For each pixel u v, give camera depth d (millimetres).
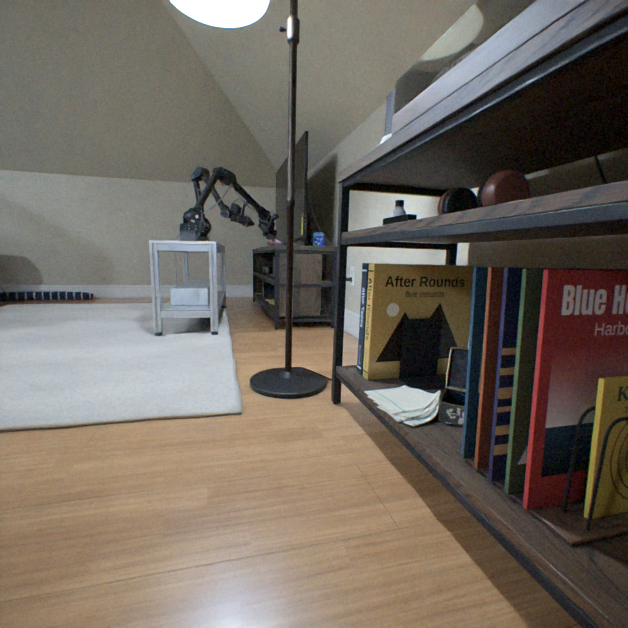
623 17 290
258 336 1986
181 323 2284
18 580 477
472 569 508
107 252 3471
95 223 3398
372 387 882
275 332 2101
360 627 425
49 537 550
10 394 1085
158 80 2676
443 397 731
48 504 622
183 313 1903
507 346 480
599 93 431
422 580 489
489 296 498
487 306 502
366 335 935
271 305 2655
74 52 2453
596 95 436
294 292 2164
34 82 2580
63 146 3027
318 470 742
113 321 2301
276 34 1755
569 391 438
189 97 2814
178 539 551
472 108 467
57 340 1768
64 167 3199
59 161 3142
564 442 446
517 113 493
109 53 2485
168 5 2266
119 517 595
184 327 2160
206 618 432
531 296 443
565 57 342
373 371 935
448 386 778
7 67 2477
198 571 496
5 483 676
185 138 3113
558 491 454
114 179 3366
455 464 552
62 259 3387
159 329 1894
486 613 445
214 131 3093
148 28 2390
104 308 2841
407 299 919
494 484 504
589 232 590
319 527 583
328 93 1866
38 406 1004
